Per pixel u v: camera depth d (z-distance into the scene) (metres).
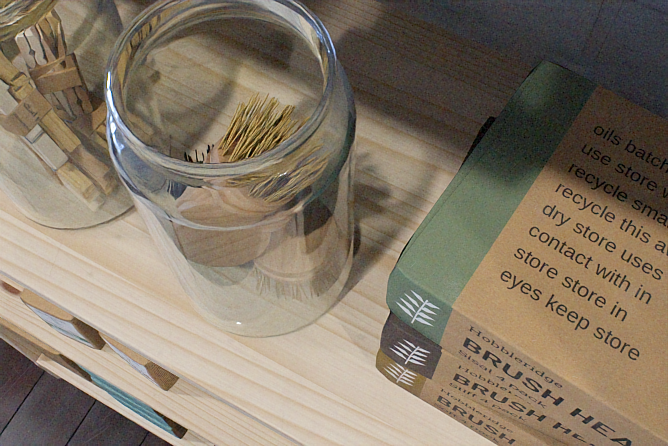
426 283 0.306
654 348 0.293
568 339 0.295
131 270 0.478
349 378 0.447
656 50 0.485
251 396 0.444
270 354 0.454
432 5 0.557
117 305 0.469
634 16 0.471
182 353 0.455
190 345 0.457
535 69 0.350
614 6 0.476
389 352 0.387
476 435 0.432
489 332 0.298
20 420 1.510
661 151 0.330
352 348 0.455
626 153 0.330
